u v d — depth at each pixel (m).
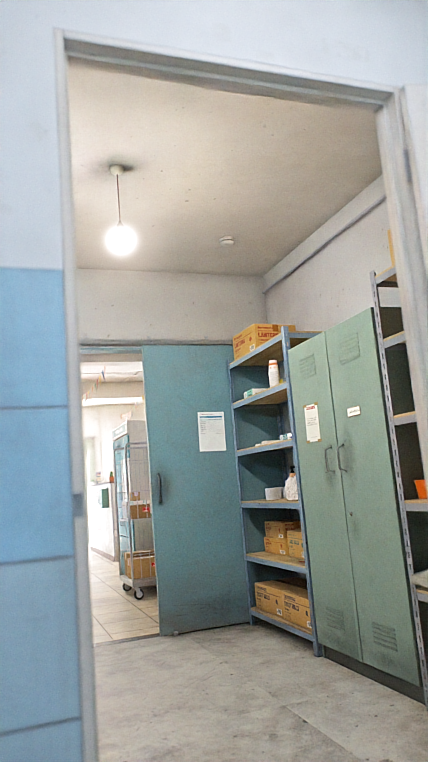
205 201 3.641
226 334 4.850
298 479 3.630
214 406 4.654
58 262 1.301
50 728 1.131
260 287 5.032
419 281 1.627
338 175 3.458
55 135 1.353
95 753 1.185
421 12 1.807
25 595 1.159
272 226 4.079
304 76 1.616
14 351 1.236
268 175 3.393
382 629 2.860
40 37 1.385
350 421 3.082
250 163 3.249
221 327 4.847
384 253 3.480
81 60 1.468
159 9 1.505
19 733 1.112
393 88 1.714
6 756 1.099
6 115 1.324
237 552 4.499
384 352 2.801
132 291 4.656
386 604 2.826
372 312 2.898
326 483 3.321
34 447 1.214
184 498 4.443
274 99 2.720
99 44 1.437
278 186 3.530
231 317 4.892
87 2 1.442
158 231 4.010
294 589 3.995
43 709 1.133
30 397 1.230
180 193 3.517
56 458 1.224
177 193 3.514
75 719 1.147
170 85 2.568
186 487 4.464
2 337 1.234
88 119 2.754
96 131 2.850
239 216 3.885
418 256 1.630
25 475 1.199
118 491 7.278
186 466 4.493
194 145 3.034
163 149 3.047
